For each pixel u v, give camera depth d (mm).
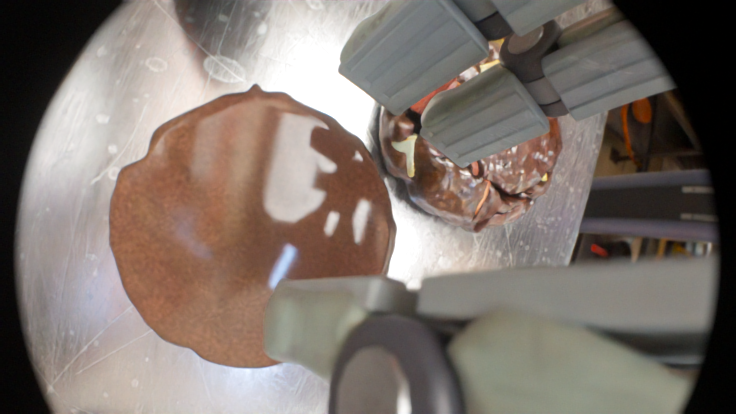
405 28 54
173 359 134
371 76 67
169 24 116
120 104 115
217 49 124
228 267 100
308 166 98
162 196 91
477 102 69
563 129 183
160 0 112
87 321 121
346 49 63
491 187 134
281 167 97
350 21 138
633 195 680
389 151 135
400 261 161
